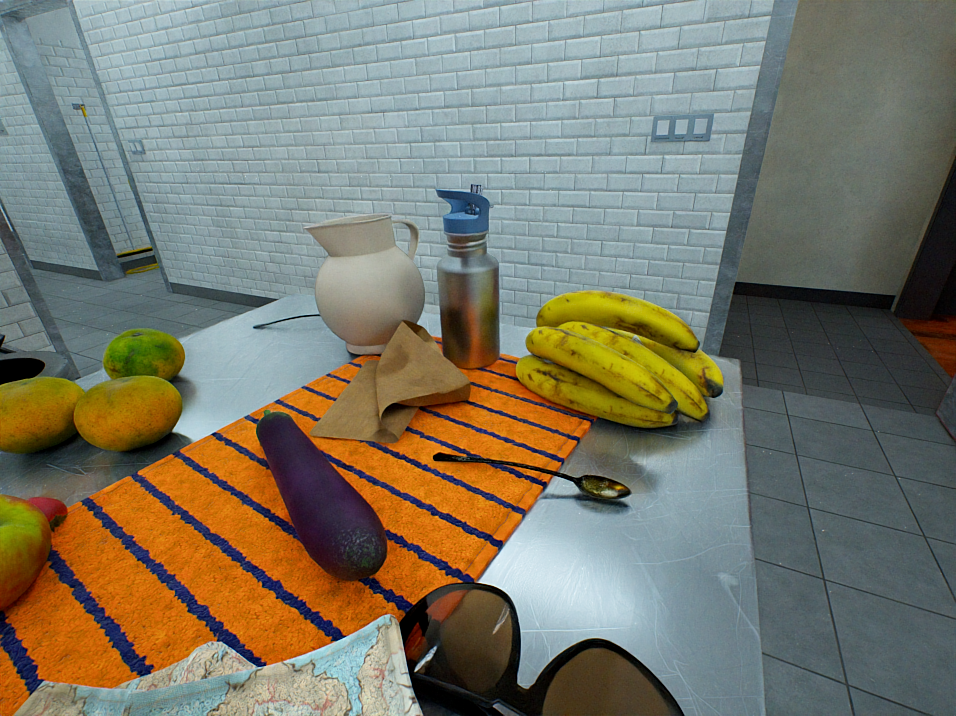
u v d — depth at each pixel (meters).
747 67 1.693
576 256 2.270
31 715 0.215
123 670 0.248
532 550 0.315
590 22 1.847
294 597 0.284
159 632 0.267
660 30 1.760
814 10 2.633
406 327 0.503
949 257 2.695
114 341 0.522
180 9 2.698
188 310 3.521
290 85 2.584
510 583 0.293
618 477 0.378
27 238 4.714
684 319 2.167
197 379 0.560
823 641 1.126
